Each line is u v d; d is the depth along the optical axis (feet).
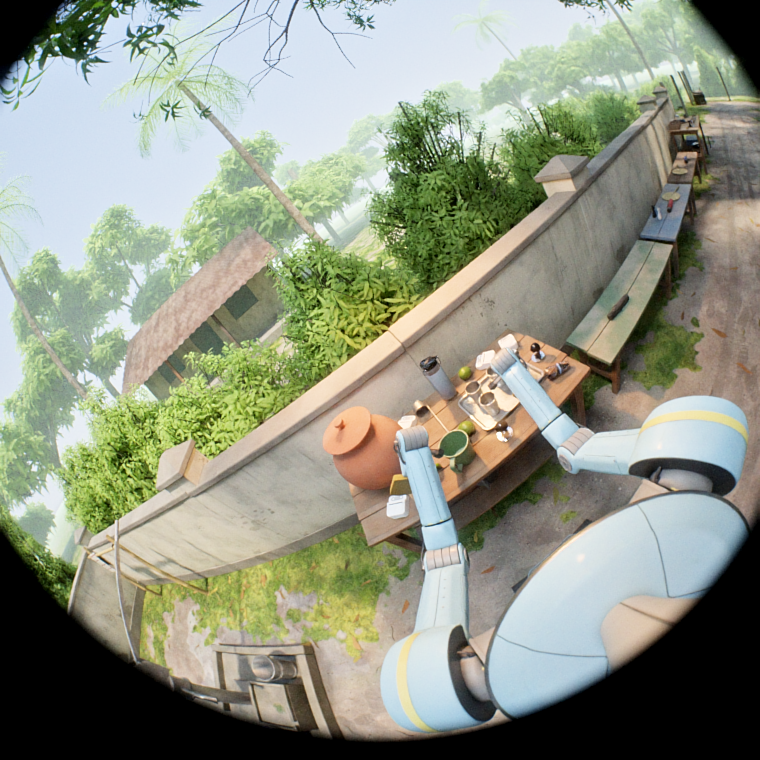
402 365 4.574
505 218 10.630
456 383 4.357
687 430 0.470
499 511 3.957
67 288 25.751
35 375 14.654
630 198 5.573
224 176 43.167
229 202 35.733
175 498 3.956
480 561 3.229
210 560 4.701
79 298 28.728
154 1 1.879
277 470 4.455
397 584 3.505
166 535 4.150
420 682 0.234
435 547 1.565
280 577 4.517
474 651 0.375
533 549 2.871
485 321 4.820
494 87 46.242
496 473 3.757
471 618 2.213
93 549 3.350
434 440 3.646
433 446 3.561
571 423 1.834
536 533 3.110
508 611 0.425
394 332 4.786
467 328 4.744
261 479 4.418
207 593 4.136
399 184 10.766
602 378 4.693
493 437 3.097
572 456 1.565
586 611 0.222
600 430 3.866
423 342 4.568
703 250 3.972
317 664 1.840
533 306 5.091
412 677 0.268
